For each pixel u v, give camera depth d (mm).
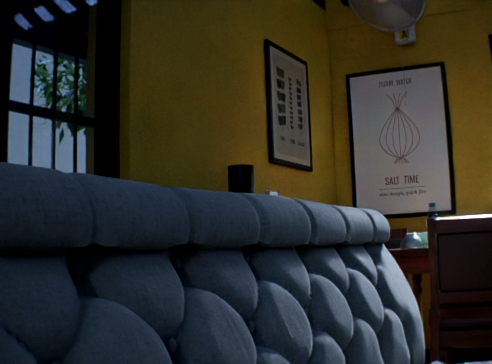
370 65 4341
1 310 660
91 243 853
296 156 3795
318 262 1491
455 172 4012
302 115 3924
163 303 906
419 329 1891
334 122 4438
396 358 1643
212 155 3007
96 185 868
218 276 1085
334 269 1517
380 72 4278
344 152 4388
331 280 1494
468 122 3991
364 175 4286
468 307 3402
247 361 999
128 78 2505
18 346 642
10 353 622
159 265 962
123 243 885
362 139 4311
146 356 803
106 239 852
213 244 1106
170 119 2728
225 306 1035
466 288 2521
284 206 1367
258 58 3507
